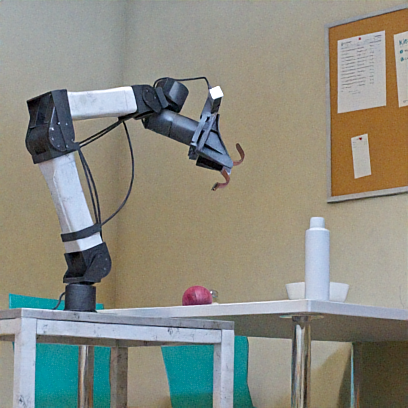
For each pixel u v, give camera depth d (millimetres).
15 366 1639
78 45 4237
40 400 2726
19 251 3887
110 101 2031
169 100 2145
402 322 2191
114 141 4335
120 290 4221
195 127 2120
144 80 4311
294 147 3674
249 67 3890
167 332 1792
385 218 3349
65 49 4179
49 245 4003
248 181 3808
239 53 3938
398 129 3347
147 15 4363
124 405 2183
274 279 3649
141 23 4383
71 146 1924
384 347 3273
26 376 1626
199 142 2095
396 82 3378
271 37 3831
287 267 3615
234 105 3916
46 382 2775
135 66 4367
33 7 4070
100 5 4358
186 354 3234
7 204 3869
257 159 3792
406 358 3205
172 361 3181
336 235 3483
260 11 3892
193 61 4115
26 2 4044
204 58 4072
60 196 1933
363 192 3407
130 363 4114
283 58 3773
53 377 2804
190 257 3962
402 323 2230
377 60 3447
